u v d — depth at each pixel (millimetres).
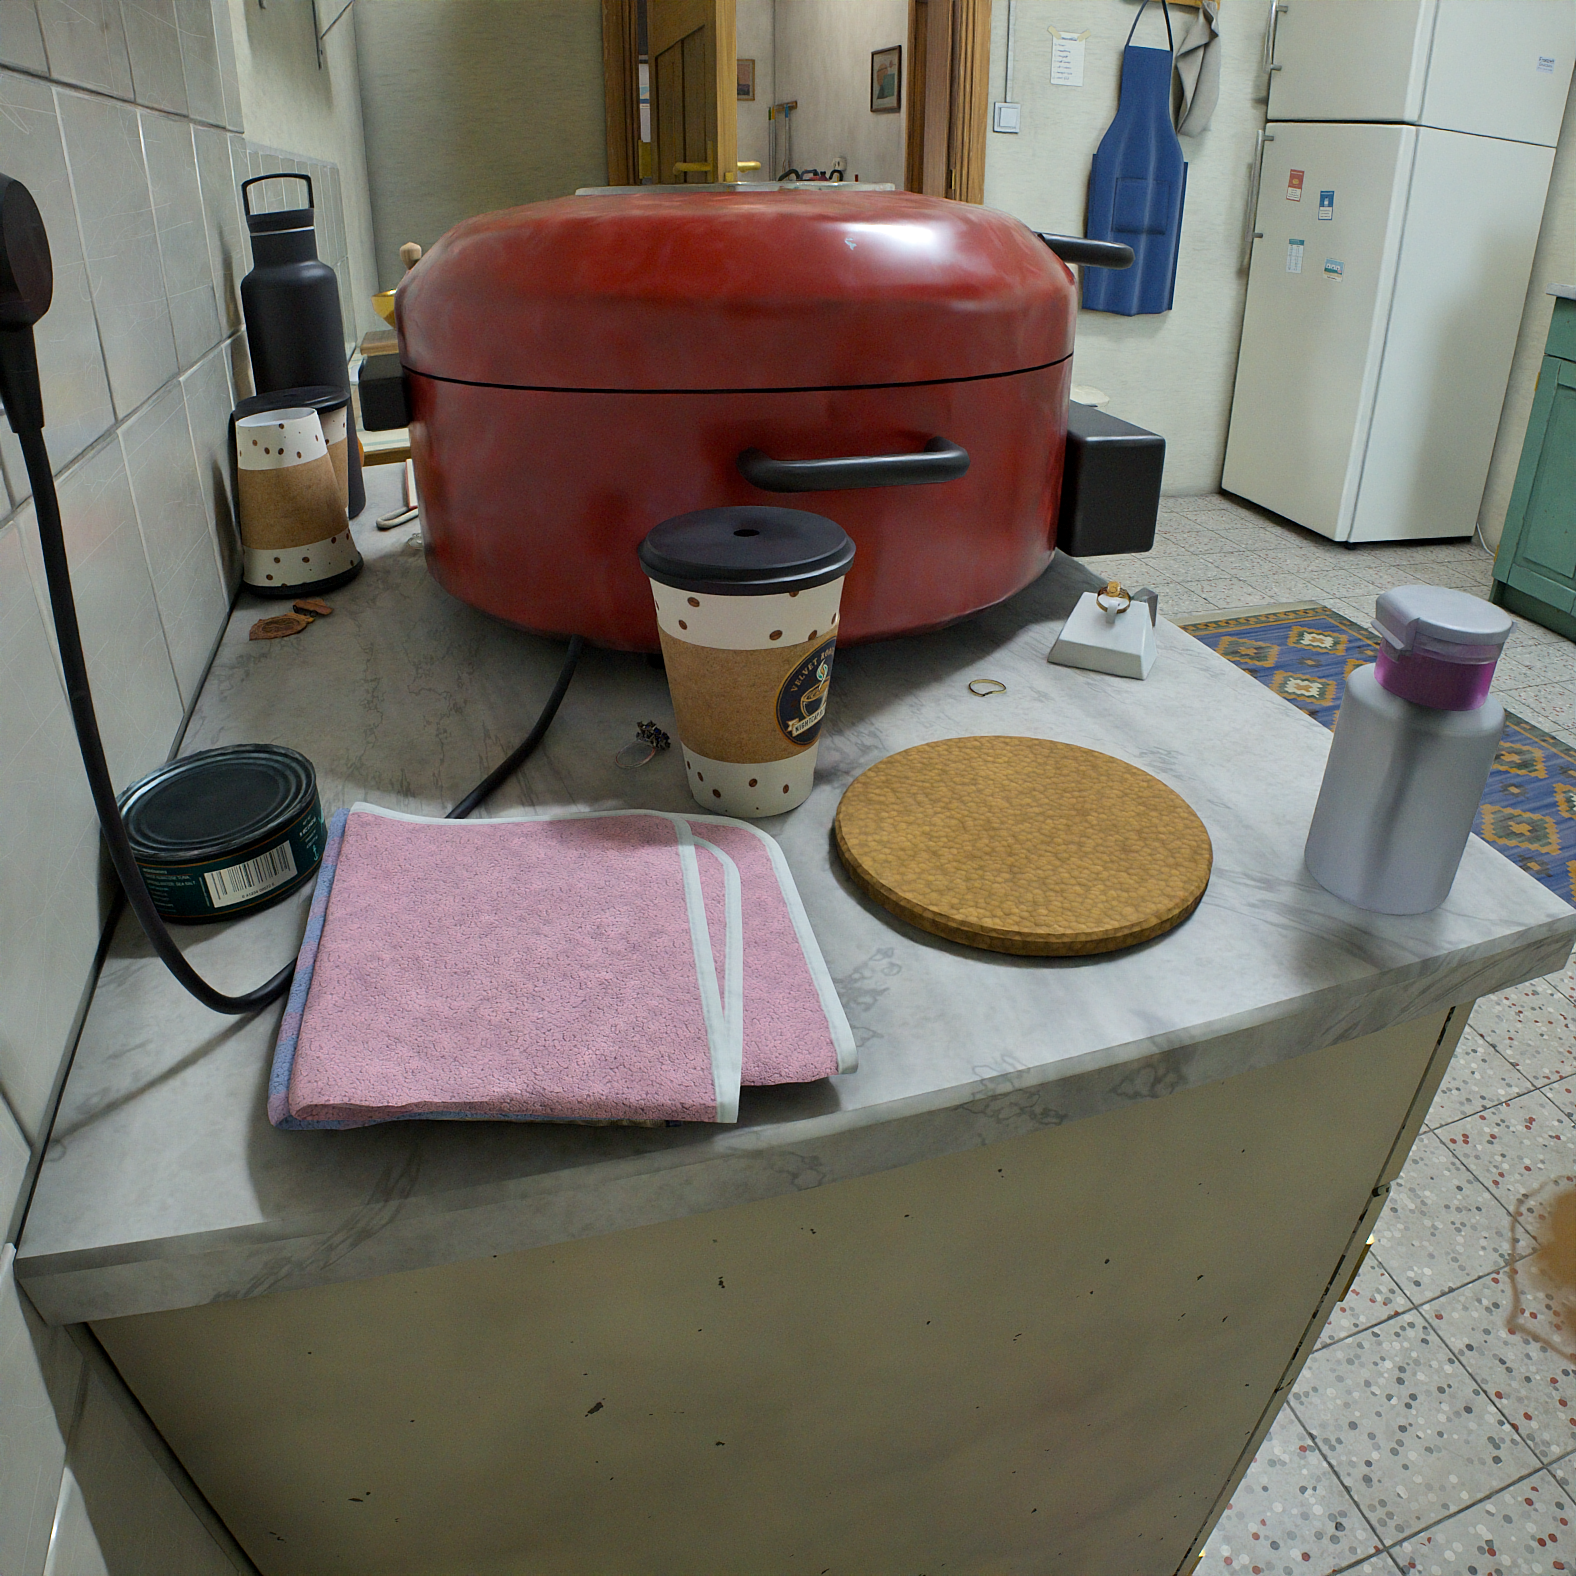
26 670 343
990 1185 391
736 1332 393
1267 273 3241
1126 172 3064
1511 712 2290
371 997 324
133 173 507
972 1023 357
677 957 345
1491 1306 1057
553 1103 297
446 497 572
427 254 571
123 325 483
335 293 774
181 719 535
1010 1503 547
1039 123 2981
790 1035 333
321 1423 358
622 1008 324
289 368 768
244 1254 282
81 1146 302
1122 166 3053
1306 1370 1013
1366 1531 866
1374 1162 476
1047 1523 579
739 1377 409
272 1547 390
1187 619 2715
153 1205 286
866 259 481
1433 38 2496
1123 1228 434
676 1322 380
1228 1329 515
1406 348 2936
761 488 474
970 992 370
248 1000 350
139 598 483
